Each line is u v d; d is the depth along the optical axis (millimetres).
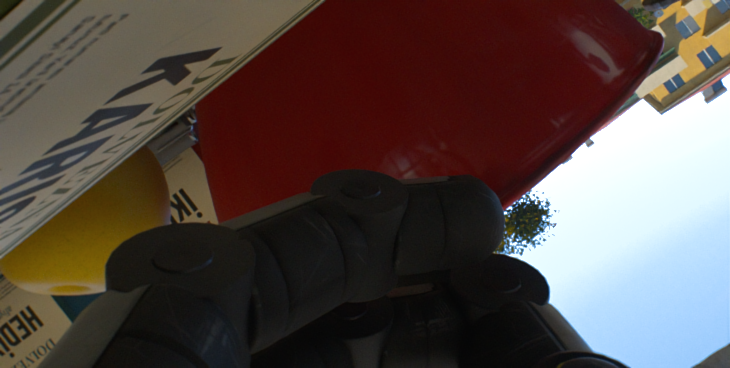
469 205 144
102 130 161
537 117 261
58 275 292
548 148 257
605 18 308
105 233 296
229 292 101
